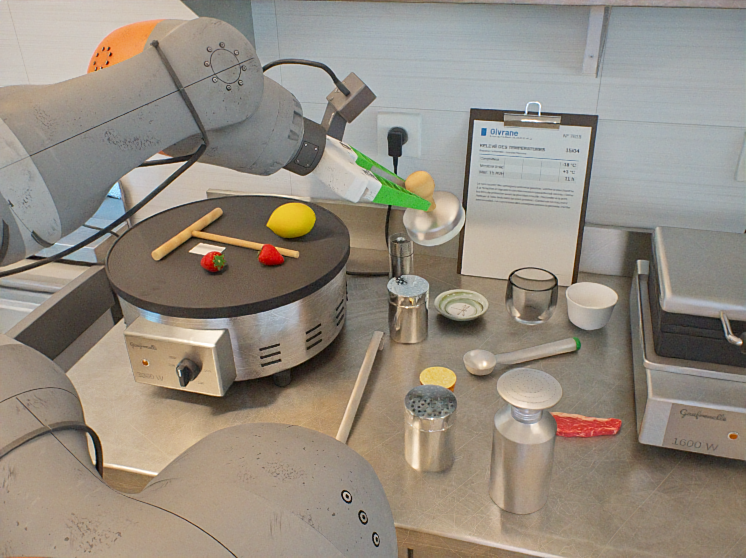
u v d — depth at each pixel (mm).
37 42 1507
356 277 1405
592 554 834
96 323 1578
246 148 714
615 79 1230
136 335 1035
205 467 398
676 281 953
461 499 911
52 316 1430
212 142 683
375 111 1378
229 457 403
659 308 991
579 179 1299
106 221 1661
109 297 1609
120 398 1103
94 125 581
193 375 1023
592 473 943
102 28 1449
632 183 1312
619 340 1200
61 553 348
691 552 833
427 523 879
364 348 1199
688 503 895
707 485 920
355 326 1257
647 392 928
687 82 1201
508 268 1374
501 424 850
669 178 1289
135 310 1076
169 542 352
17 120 562
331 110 781
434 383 1078
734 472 938
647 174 1296
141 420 1058
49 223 587
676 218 1322
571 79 1250
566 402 1067
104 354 1204
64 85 584
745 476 931
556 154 1299
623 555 831
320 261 1124
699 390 922
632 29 1184
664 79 1209
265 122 710
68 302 1473
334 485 402
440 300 1292
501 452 854
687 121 1232
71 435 415
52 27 1479
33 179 562
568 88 1259
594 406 1058
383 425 1034
